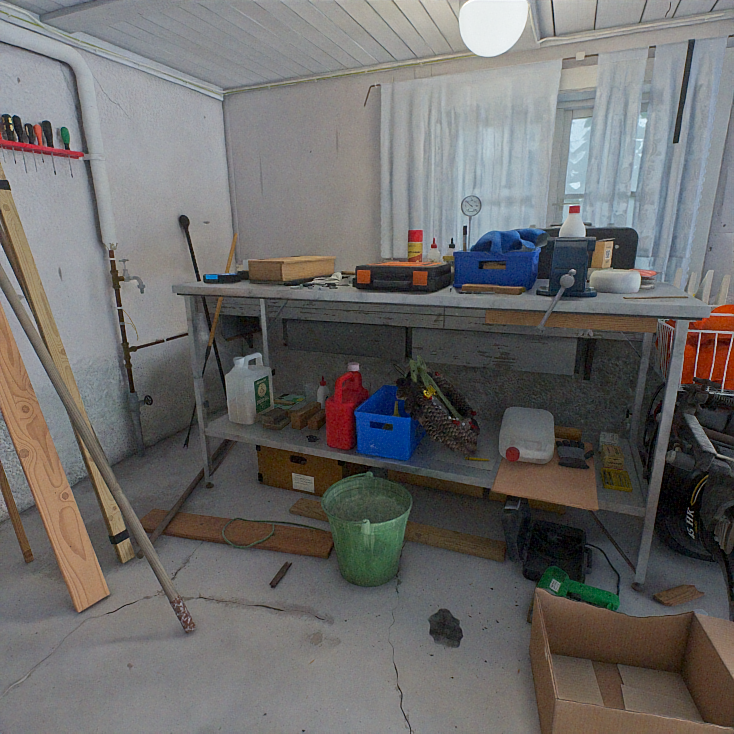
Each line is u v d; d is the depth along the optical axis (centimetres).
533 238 156.6
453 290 160.4
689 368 155.2
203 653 129.0
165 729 109.3
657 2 179.7
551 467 165.7
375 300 156.6
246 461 237.6
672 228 202.6
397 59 234.7
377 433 174.8
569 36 207.9
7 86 177.4
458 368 268.3
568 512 191.3
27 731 109.3
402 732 108.0
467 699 115.4
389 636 133.7
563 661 124.2
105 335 225.1
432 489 209.7
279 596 148.9
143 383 248.5
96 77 209.2
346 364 295.7
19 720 111.8
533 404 256.5
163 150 246.3
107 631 136.6
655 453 137.4
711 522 120.4
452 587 151.8
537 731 107.8
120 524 164.7
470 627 136.4
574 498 146.4
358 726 109.5
